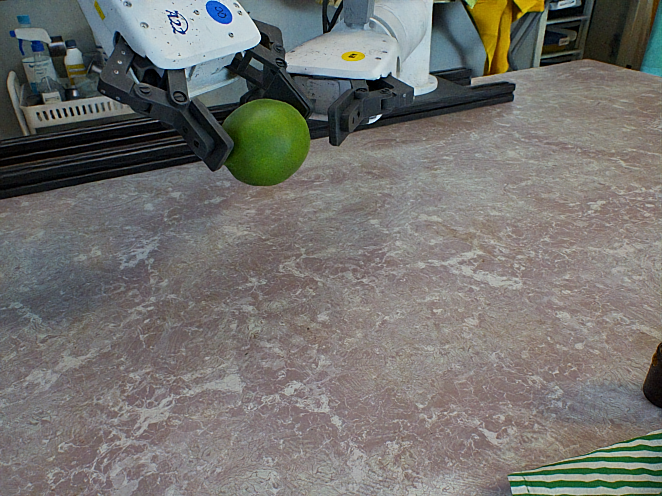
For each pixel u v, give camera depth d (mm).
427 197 636
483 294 473
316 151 773
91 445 350
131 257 545
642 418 353
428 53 869
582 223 572
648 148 740
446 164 717
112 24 356
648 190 632
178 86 352
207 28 375
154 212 628
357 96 428
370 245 549
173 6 366
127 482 326
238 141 362
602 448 321
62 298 489
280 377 396
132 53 355
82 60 1728
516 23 2516
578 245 535
